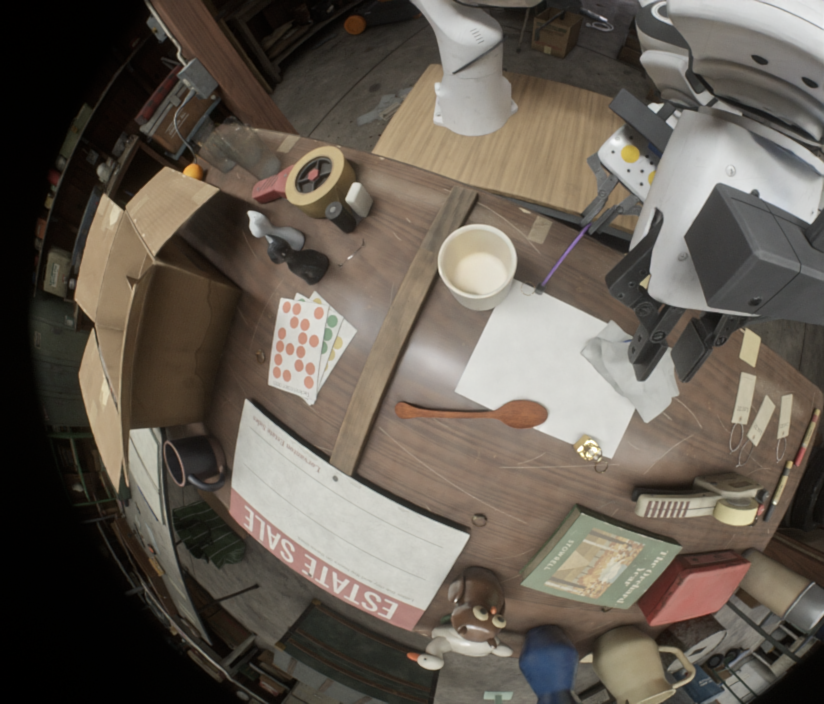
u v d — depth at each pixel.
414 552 0.299
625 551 0.292
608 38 1.495
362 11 1.341
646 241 0.134
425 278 0.367
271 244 0.284
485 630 0.192
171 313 0.236
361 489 0.315
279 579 0.849
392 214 0.403
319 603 0.815
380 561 0.294
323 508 0.306
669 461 0.344
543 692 0.133
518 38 1.453
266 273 0.388
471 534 0.327
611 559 0.290
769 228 0.053
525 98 0.551
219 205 0.415
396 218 0.402
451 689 0.688
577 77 1.374
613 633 0.264
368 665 0.532
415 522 0.309
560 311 0.379
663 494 0.307
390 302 0.381
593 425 0.354
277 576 0.853
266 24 1.115
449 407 0.358
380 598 0.278
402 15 1.427
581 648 0.270
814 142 0.060
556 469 0.345
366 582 0.284
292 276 0.387
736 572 0.234
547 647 0.223
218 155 0.443
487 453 0.349
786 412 0.348
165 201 0.231
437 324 0.376
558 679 0.154
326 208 0.346
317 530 0.298
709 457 0.342
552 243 0.396
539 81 0.564
